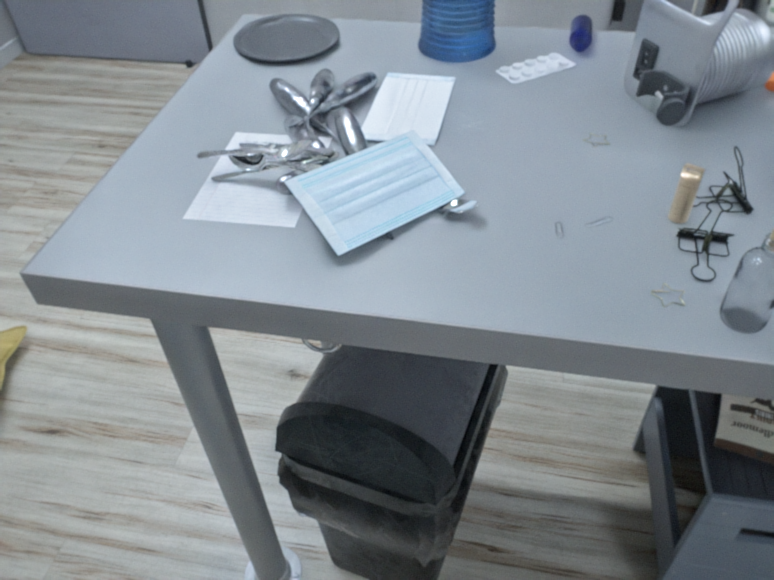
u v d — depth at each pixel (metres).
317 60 0.993
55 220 2.143
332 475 0.974
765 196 0.720
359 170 0.711
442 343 0.622
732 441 1.001
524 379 1.621
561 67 0.946
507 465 1.455
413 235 0.695
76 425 1.572
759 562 1.060
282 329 0.654
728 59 0.789
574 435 1.503
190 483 1.452
